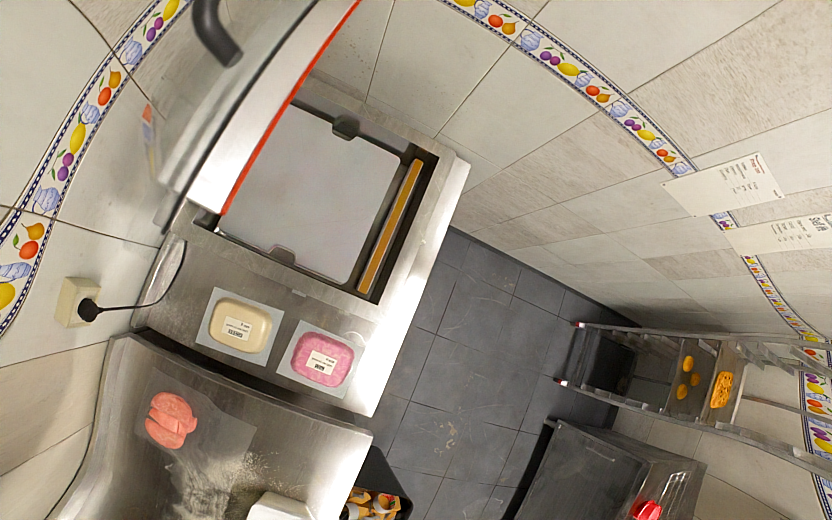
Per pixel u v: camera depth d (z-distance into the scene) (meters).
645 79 0.485
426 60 0.689
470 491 1.683
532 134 0.787
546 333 1.945
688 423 0.999
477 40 0.582
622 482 1.143
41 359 0.325
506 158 0.939
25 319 0.286
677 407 1.222
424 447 1.641
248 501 0.629
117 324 0.583
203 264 0.746
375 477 1.195
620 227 1.018
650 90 0.501
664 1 0.328
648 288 1.406
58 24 0.212
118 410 0.563
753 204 0.565
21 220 0.248
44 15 0.203
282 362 0.774
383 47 0.696
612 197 0.883
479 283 1.844
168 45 0.405
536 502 1.535
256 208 0.589
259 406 0.675
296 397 0.792
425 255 0.919
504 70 0.629
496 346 1.832
